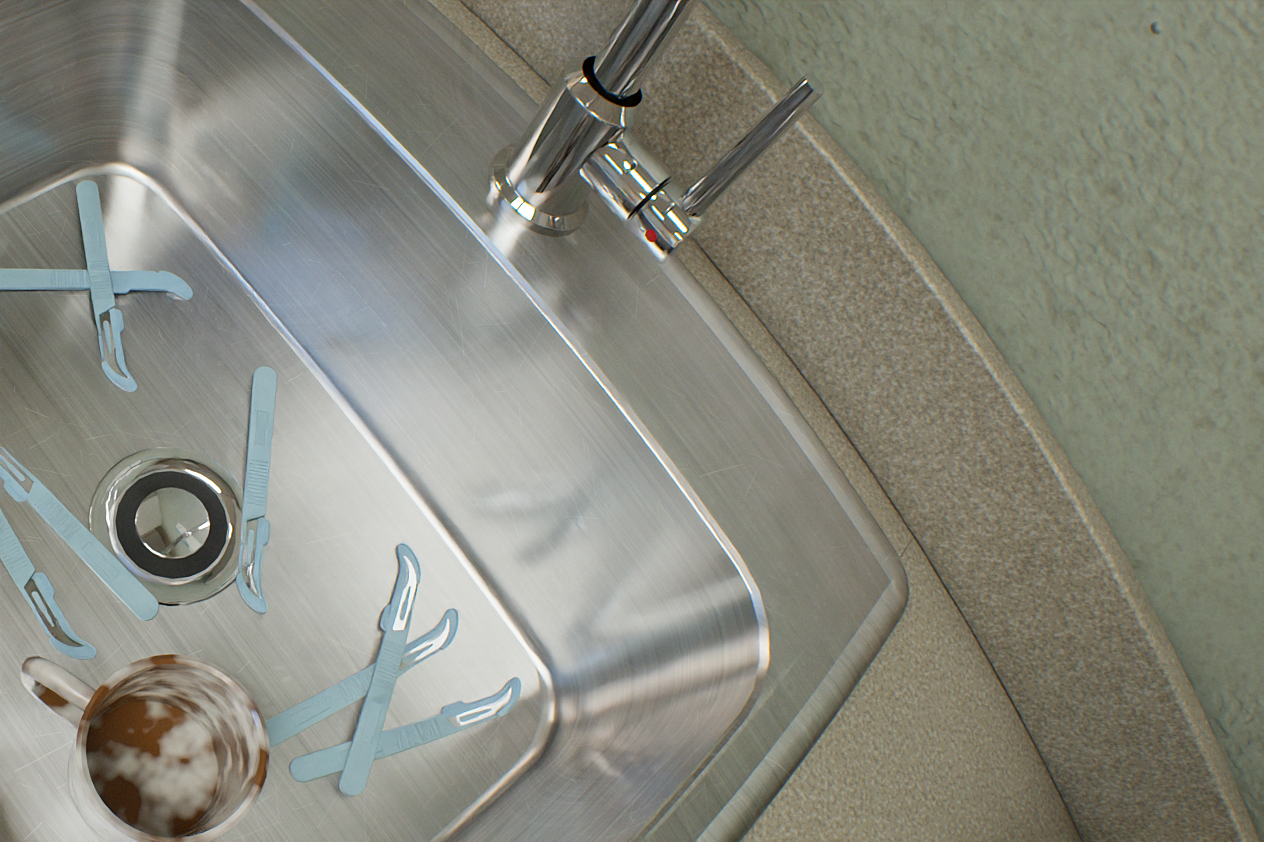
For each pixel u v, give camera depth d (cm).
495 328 45.2
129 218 62.1
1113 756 31.8
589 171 38.9
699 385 41.3
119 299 59.9
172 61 54.7
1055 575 32.5
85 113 58.9
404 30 47.5
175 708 50.9
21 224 61.2
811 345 41.1
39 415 56.7
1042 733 35.8
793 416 41.2
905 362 36.4
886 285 35.5
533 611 53.0
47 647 52.2
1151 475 27.4
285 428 57.8
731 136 39.2
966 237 31.9
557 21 44.4
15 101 54.3
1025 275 30.0
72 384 57.6
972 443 34.6
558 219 42.8
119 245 61.3
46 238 61.0
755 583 38.0
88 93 57.4
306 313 57.7
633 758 41.2
